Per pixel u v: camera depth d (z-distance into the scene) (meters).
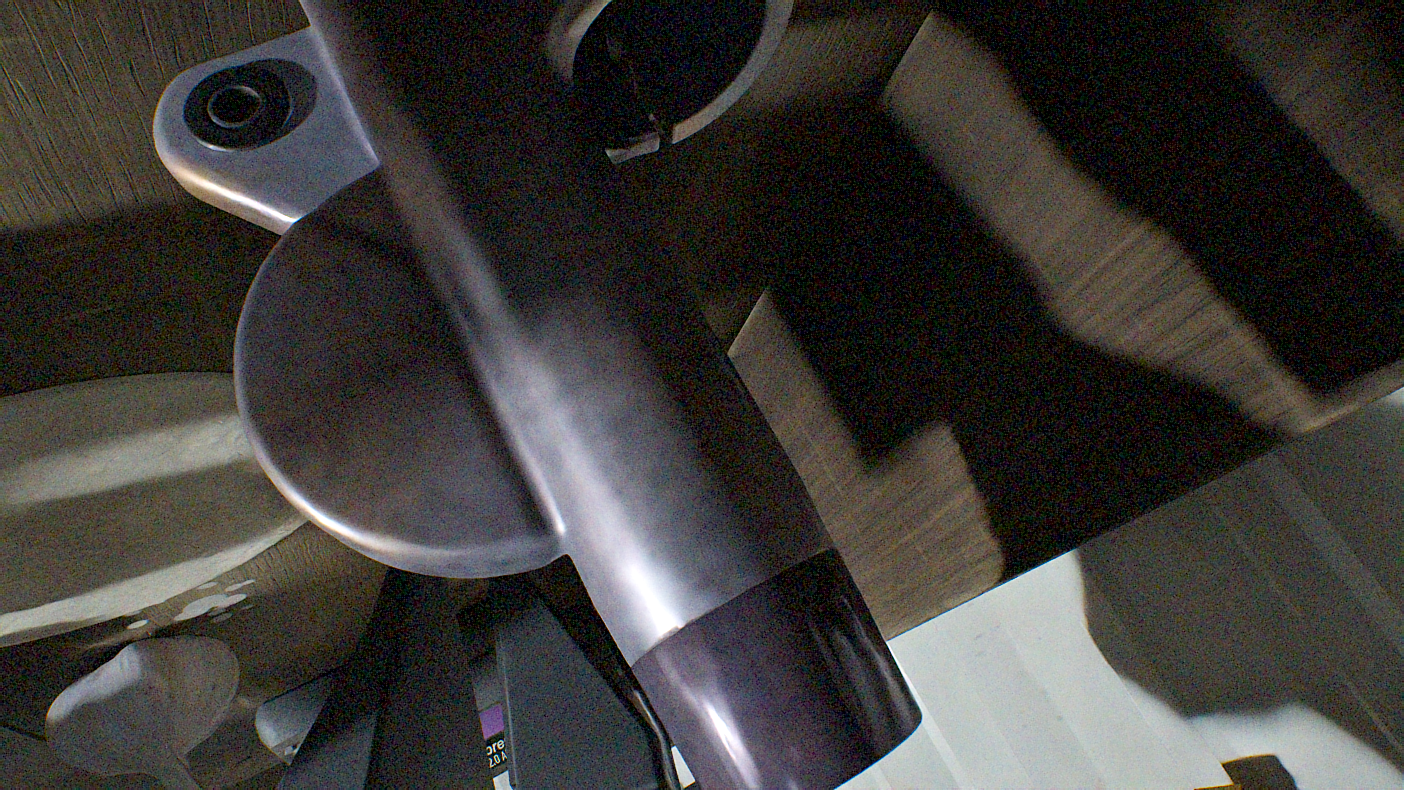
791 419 0.353
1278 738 0.261
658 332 0.104
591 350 0.101
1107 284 0.211
